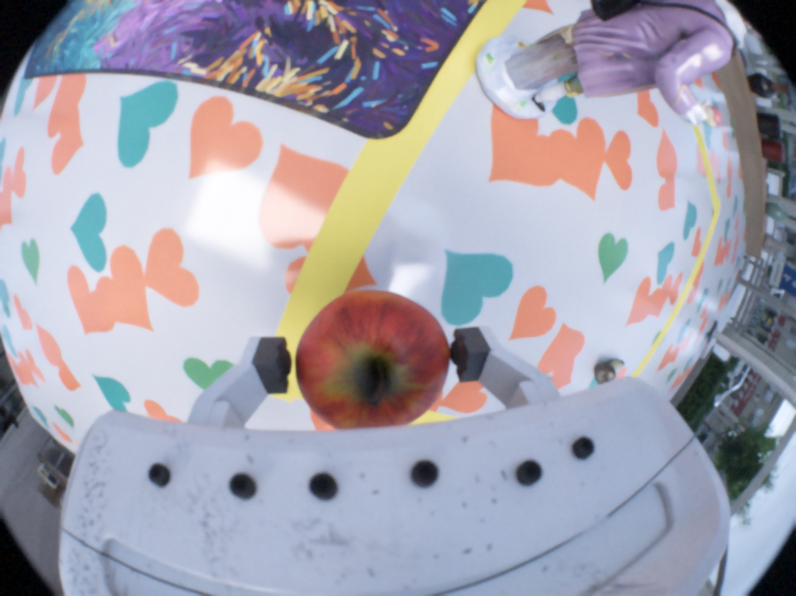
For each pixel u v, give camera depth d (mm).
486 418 62
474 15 102
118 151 93
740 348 318
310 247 159
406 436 57
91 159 84
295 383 201
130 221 118
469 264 186
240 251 150
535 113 133
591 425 56
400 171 149
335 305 100
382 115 130
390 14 97
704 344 450
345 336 90
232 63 93
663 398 58
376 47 108
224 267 152
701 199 211
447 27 106
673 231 220
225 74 96
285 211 146
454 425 60
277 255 157
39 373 122
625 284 233
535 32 111
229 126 115
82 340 136
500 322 214
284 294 169
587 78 69
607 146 161
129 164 101
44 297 102
